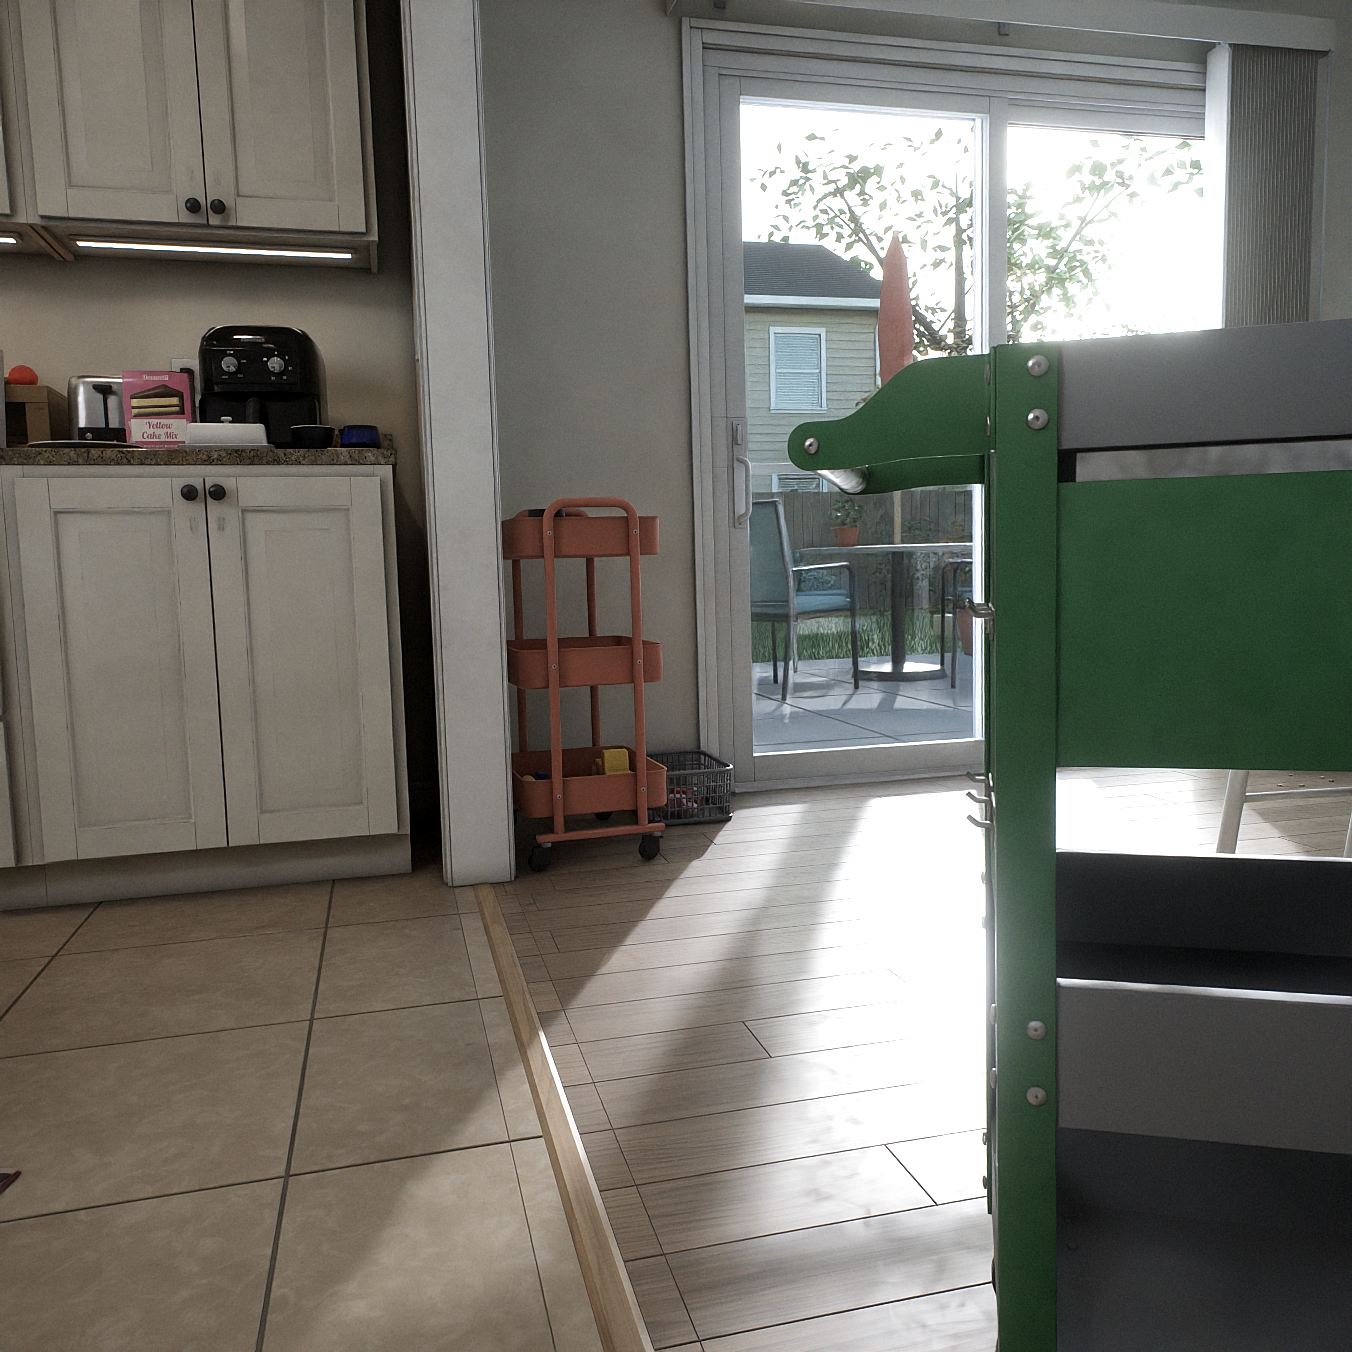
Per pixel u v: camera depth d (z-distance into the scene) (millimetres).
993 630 758
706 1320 1004
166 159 2499
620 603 3163
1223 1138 671
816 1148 1290
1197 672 649
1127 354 642
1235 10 3323
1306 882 960
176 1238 1153
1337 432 621
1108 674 660
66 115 2445
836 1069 1488
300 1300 1049
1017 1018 688
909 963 1869
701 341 3150
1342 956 958
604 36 3026
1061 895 1008
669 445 3161
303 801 2363
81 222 2479
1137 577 652
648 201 3091
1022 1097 692
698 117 3097
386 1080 1493
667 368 3141
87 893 2356
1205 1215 1008
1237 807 2239
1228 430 634
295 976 1888
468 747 2375
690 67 3074
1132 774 3416
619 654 2523
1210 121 3424
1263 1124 665
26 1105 1456
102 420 2500
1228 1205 1003
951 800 3115
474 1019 1686
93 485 2210
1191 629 648
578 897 2292
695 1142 1310
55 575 2207
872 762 3419
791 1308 1017
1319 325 619
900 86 3259
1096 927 1003
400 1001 1765
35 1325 1028
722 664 3265
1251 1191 997
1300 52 3417
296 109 2550
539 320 3044
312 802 2368
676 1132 1335
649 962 1906
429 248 2273
